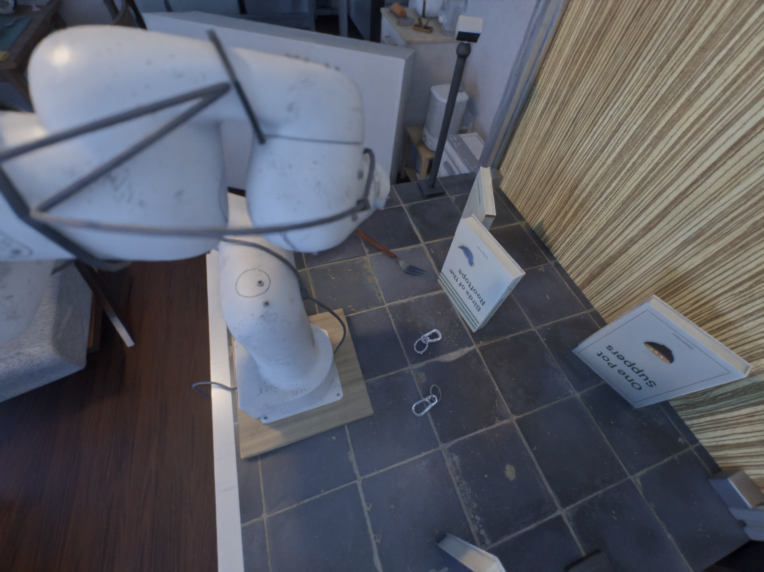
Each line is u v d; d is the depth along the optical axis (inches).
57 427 45.93
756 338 17.18
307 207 7.77
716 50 16.06
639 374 20.51
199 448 45.78
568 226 27.27
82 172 6.01
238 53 6.44
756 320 17.01
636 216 21.69
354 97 7.83
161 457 44.82
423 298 25.91
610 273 24.54
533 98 27.65
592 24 21.50
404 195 32.84
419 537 17.24
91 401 48.18
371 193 10.24
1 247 6.22
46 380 39.04
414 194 33.05
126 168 6.17
